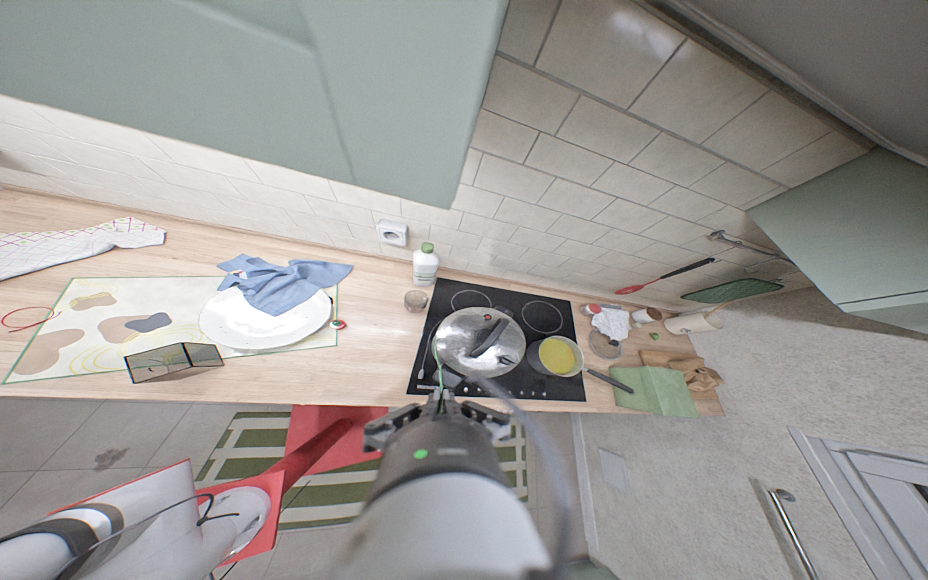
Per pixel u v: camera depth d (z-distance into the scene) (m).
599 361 0.764
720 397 0.837
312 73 0.089
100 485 0.834
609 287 0.814
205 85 0.096
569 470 1.346
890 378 0.551
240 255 0.575
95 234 0.504
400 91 0.093
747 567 0.680
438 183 0.138
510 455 1.289
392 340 0.592
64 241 0.487
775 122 0.284
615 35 0.222
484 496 0.076
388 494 0.079
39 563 0.221
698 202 0.415
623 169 0.361
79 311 0.439
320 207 0.501
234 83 0.095
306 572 0.871
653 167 0.354
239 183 0.448
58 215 0.513
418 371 0.566
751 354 0.789
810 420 0.642
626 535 1.018
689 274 0.680
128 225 0.542
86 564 0.246
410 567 0.052
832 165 0.332
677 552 0.839
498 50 0.239
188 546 0.314
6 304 0.415
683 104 0.273
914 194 0.272
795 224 0.359
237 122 0.110
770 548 0.650
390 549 0.058
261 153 0.126
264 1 0.076
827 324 0.657
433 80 0.089
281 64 0.087
